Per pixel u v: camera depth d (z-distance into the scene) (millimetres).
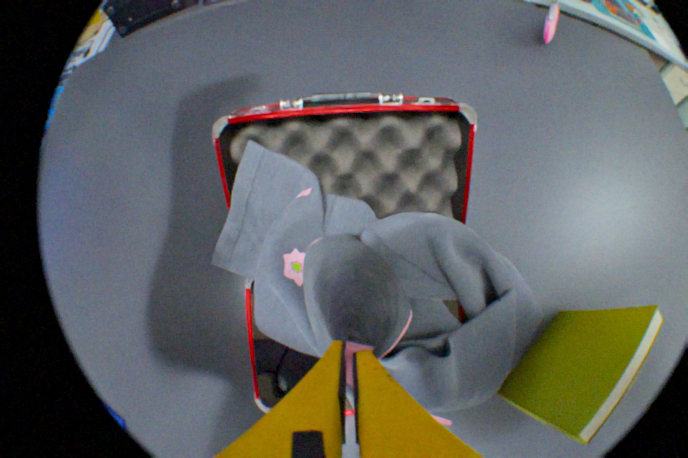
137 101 447
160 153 417
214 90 455
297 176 316
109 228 373
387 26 512
